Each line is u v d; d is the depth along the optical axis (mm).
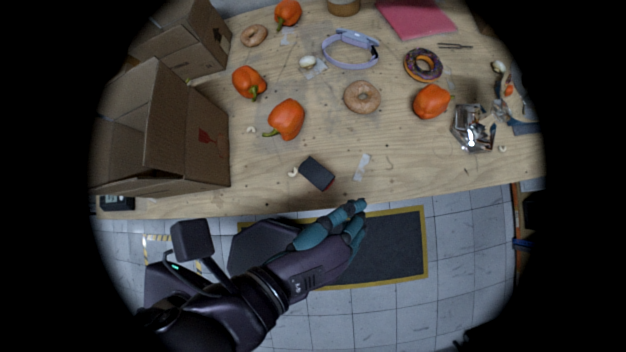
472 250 1147
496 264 1099
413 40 482
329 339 1191
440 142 438
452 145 433
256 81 462
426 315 1128
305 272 196
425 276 1172
